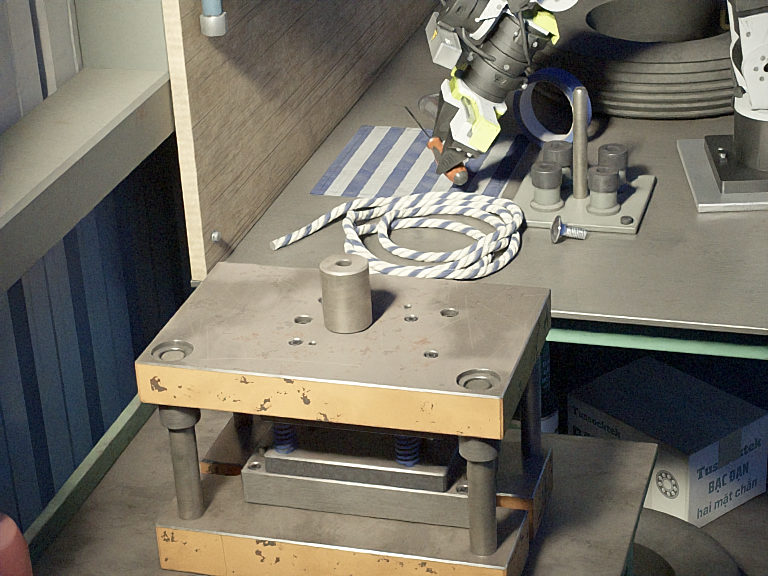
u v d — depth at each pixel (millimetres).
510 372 1370
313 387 1380
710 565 2378
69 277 1873
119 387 1990
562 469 1614
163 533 1487
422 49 2539
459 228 1962
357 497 1473
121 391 1995
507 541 1438
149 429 1716
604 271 1863
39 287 1781
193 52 1800
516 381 1385
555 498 1572
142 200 2009
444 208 2011
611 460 1624
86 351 1913
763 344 1784
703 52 2198
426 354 1408
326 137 2243
